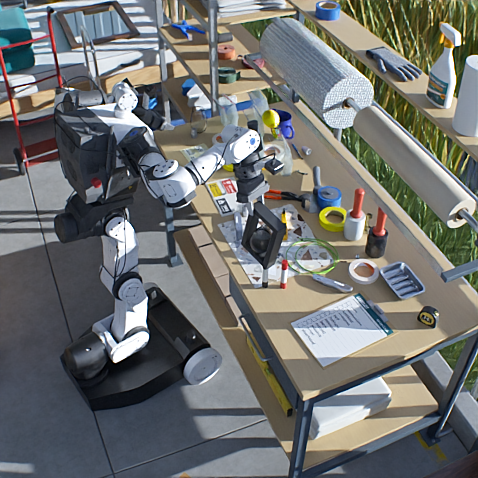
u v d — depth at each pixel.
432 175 2.002
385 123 2.216
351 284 2.310
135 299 2.664
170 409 2.923
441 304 2.233
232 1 2.965
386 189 3.990
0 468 2.672
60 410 2.909
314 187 2.663
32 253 3.694
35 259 3.657
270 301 2.254
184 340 2.960
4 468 2.673
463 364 2.383
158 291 3.192
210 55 3.050
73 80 4.521
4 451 2.737
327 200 2.580
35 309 3.373
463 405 2.763
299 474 2.404
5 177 4.246
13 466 2.682
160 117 2.802
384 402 2.586
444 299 2.250
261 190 2.008
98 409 2.839
